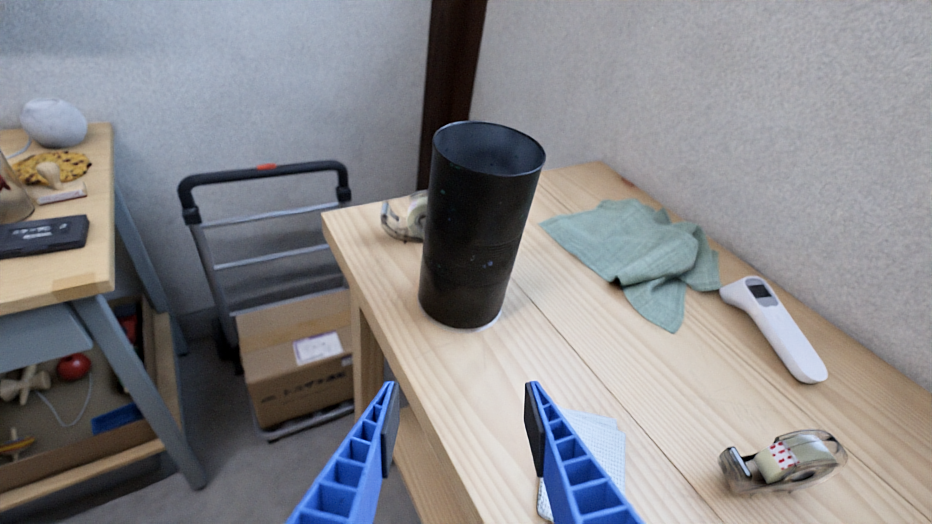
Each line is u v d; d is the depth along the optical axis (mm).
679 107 694
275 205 1208
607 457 381
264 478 1087
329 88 1082
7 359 601
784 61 559
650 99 734
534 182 376
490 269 419
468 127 421
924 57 453
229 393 1241
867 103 500
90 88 850
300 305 1184
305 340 1100
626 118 784
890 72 478
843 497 394
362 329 706
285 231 1276
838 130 528
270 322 1128
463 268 415
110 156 809
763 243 633
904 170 487
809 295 598
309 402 1152
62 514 974
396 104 1201
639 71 740
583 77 846
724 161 653
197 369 1283
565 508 116
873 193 514
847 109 517
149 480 1048
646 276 554
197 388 1239
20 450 858
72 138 792
